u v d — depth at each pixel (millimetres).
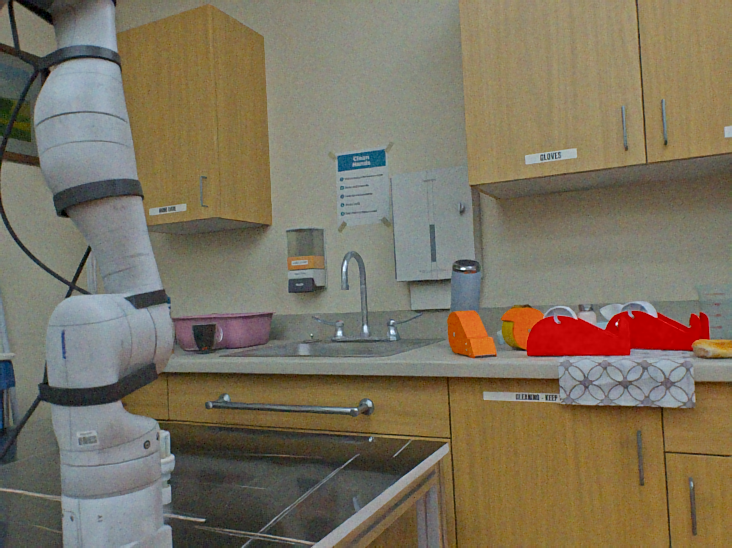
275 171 2383
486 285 2012
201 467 1179
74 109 593
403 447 1253
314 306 2303
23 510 980
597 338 1337
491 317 1985
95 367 550
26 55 2520
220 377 1744
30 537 863
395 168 2158
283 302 2365
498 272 1995
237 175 2203
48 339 576
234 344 2033
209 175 2108
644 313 1407
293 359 1607
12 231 659
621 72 1527
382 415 1519
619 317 1450
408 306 2134
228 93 2183
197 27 2134
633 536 1265
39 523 917
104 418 550
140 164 2252
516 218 1969
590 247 1869
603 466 1291
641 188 1807
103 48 639
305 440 1356
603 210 1853
